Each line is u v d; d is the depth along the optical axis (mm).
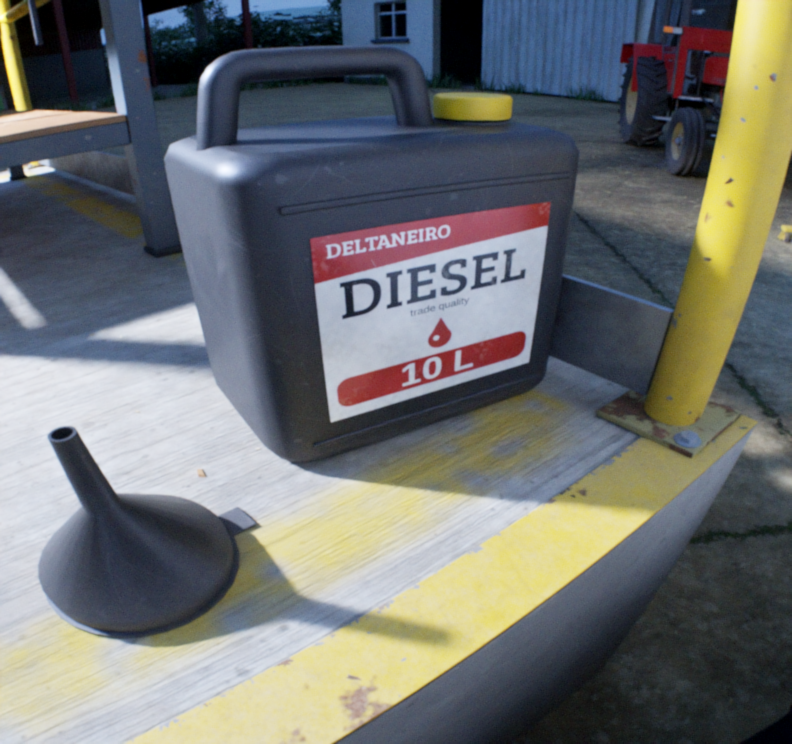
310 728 268
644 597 636
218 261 361
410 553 380
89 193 1315
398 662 304
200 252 393
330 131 383
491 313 443
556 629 416
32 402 536
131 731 263
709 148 5416
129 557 316
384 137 353
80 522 317
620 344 505
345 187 326
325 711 277
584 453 467
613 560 399
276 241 328
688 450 452
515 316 458
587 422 503
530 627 358
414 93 384
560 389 548
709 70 4057
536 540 384
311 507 418
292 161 308
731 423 487
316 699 283
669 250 2553
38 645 307
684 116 3677
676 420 477
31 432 494
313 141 344
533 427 498
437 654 309
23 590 343
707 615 930
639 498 415
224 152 326
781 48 281
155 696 283
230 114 336
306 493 431
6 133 662
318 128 399
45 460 461
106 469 452
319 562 374
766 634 881
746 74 303
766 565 1017
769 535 1085
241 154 314
